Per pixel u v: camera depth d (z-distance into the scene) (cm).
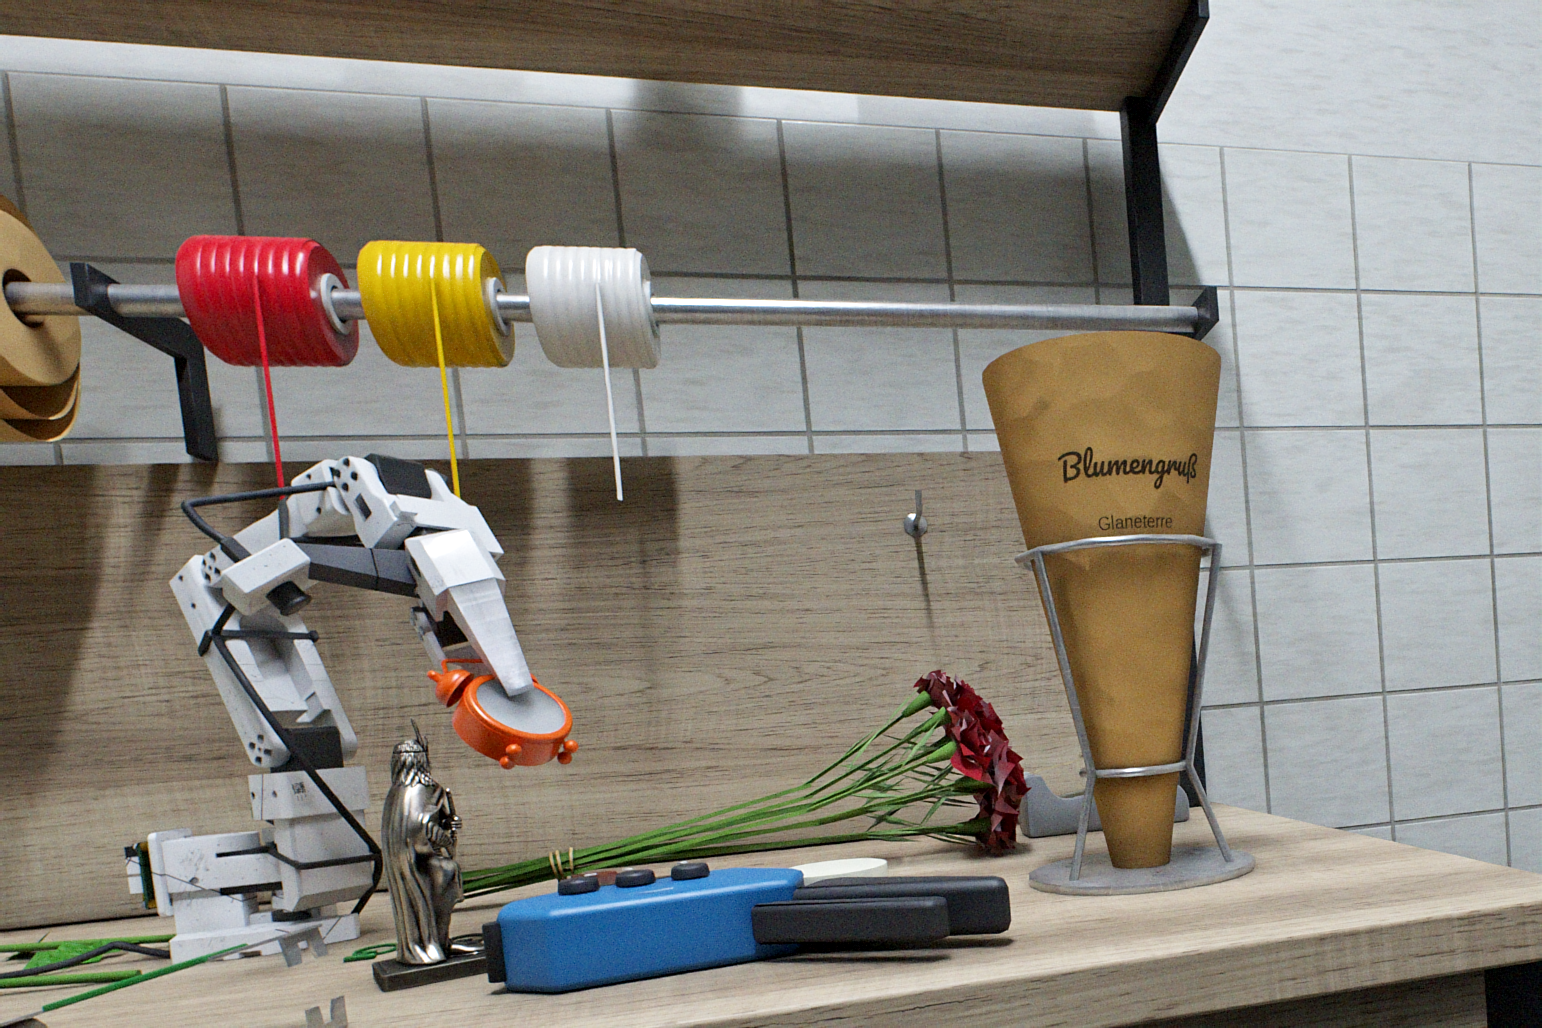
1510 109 122.4
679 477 96.6
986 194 107.4
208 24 84.6
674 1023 42.8
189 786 87.8
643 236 99.4
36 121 87.2
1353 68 117.1
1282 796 118.6
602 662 95.5
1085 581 64.4
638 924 50.2
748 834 81.2
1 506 83.8
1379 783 121.7
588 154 97.9
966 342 107.5
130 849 66.5
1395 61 118.4
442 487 64.6
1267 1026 51.6
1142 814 67.7
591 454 99.0
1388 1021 53.3
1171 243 112.6
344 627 90.2
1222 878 64.9
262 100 91.2
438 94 94.6
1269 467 116.6
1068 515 63.7
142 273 89.5
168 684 87.1
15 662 84.4
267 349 77.5
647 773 96.9
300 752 64.6
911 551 102.2
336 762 68.2
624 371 99.4
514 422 97.2
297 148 92.0
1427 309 120.7
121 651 86.2
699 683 97.7
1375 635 120.7
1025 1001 46.4
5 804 84.7
